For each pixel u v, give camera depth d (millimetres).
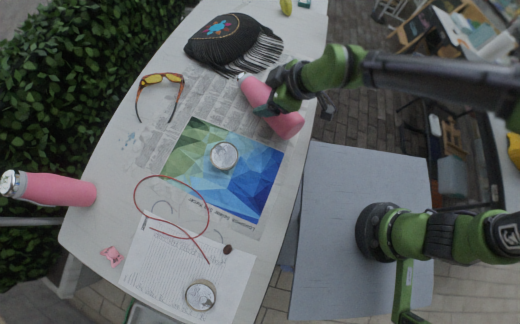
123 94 734
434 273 878
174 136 454
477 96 82
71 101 493
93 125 617
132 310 778
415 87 127
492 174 458
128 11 563
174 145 445
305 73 252
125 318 808
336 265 392
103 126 669
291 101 297
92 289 870
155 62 547
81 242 354
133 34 647
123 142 449
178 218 386
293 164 430
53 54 378
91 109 584
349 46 193
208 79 516
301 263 398
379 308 342
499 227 111
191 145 445
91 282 683
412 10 2092
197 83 511
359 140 1248
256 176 420
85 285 640
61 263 546
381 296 353
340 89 1406
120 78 688
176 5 833
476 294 764
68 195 304
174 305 317
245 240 372
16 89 316
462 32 817
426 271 365
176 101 458
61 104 456
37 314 588
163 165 428
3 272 309
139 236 368
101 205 389
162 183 412
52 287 505
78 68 459
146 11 655
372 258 365
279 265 974
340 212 440
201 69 530
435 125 970
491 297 727
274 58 540
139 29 634
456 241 173
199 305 299
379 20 1815
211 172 423
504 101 65
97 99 598
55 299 766
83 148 599
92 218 377
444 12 901
